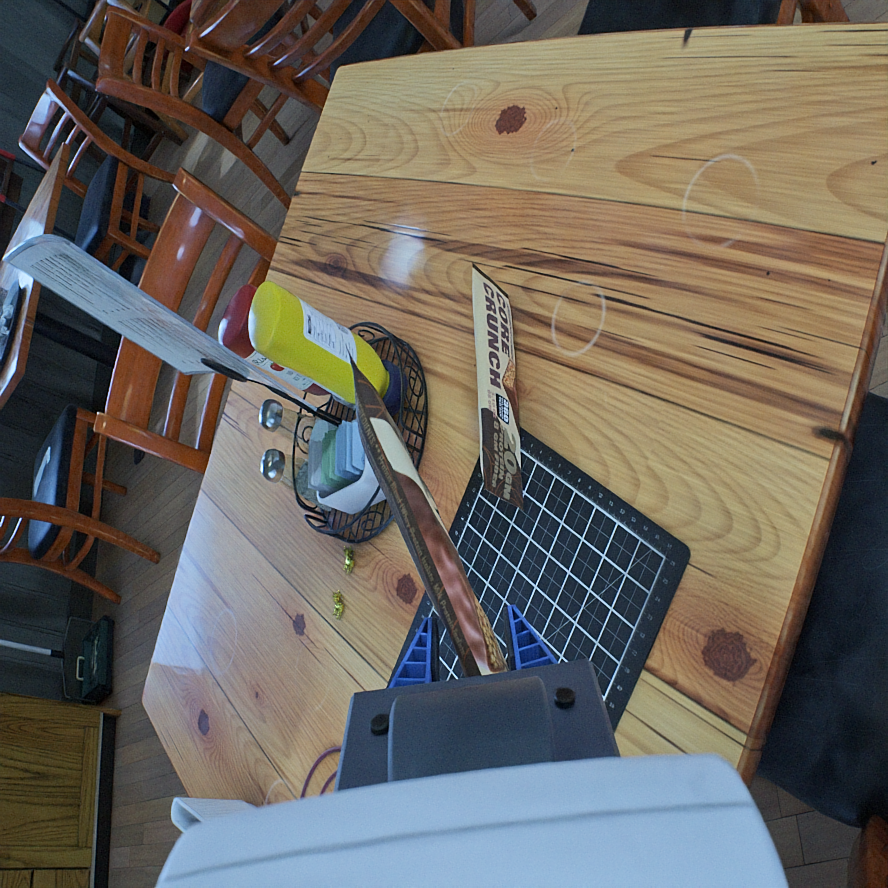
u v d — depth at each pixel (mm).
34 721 2473
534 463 644
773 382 508
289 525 895
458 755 141
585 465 609
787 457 489
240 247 1321
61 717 2555
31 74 3731
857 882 484
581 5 1840
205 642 978
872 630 653
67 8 4001
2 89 3555
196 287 3183
